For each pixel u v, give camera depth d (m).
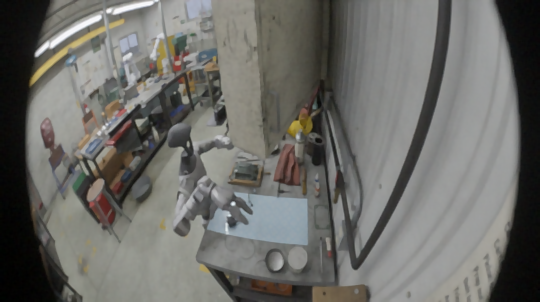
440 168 0.165
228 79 0.510
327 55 1.052
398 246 0.255
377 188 0.385
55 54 1.372
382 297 0.261
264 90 0.479
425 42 0.184
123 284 1.132
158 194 2.142
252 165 1.076
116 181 2.108
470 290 0.053
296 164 1.110
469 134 0.106
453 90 0.134
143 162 2.461
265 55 0.445
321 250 0.705
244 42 0.419
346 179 0.672
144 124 3.490
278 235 0.786
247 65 0.448
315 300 0.337
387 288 0.252
